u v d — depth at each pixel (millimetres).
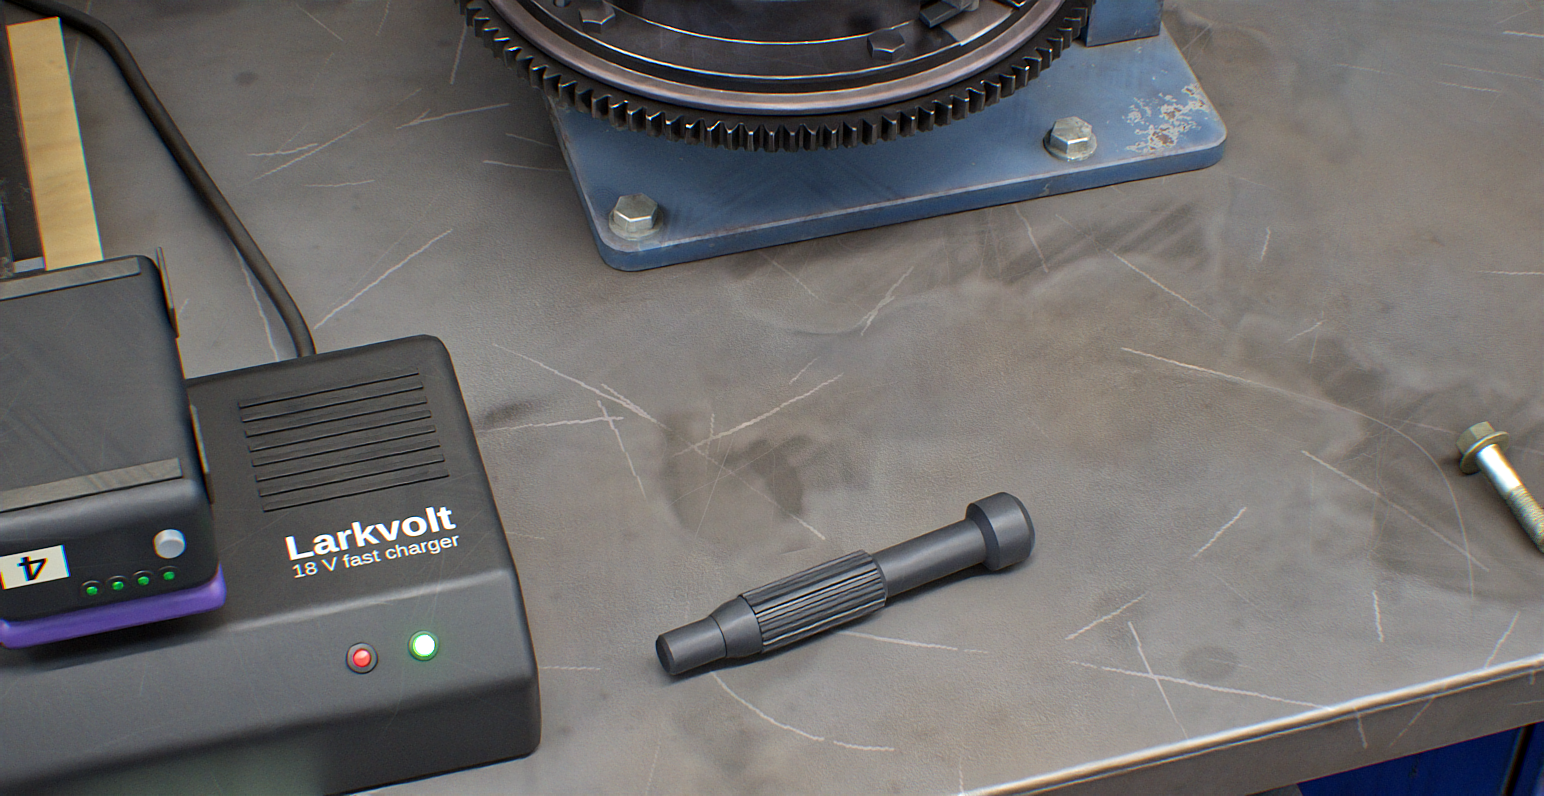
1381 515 1097
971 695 1036
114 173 1210
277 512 1001
